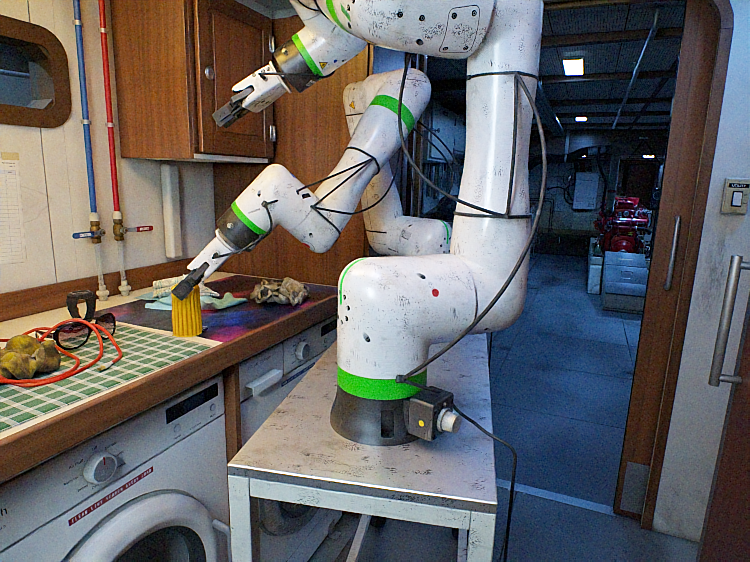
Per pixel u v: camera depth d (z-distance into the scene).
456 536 1.751
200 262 1.063
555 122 4.900
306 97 1.618
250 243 1.075
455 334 0.714
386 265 0.672
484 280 0.720
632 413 1.816
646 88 3.443
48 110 1.243
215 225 1.866
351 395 0.690
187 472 1.042
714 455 1.694
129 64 1.381
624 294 4.918
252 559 0.653
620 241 6.224
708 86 1.544
